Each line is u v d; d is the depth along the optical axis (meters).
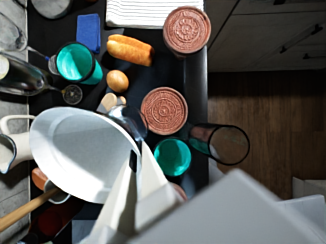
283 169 1.230
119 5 0.342
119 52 0.306
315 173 1.221
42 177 0.319
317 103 1.220
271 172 1.234
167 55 0.347
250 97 1.240
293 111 1.227
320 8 0.512
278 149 1.232
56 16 0.349
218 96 1.250
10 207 0.314
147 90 0.349
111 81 0.282
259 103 1.237
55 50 0.357
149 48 0.300
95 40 0.340
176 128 0.253
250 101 1.240
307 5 0.497
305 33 0.657
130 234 0.059
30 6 0.360
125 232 0.057
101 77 0.346
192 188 0.345
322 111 1.218
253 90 1.239
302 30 0.638
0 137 0.240
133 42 0.299
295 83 1.226
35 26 0.359
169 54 0.347
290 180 1.228
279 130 1.231
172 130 0.253
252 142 1.240
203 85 0.344
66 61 0.298
